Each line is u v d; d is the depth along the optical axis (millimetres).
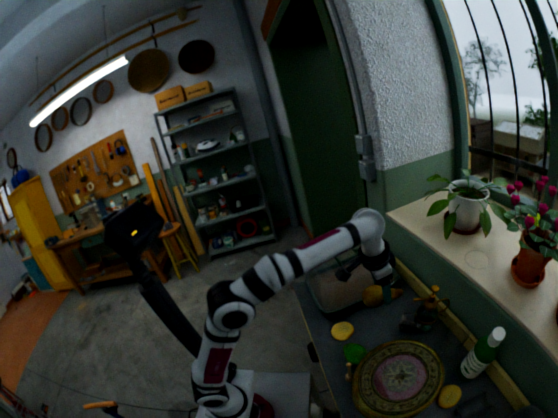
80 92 1938
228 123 2475
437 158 753
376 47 580
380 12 536
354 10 528
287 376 608
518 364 153
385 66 606
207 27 2041
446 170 782
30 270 2104
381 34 566
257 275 316
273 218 2950
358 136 757
